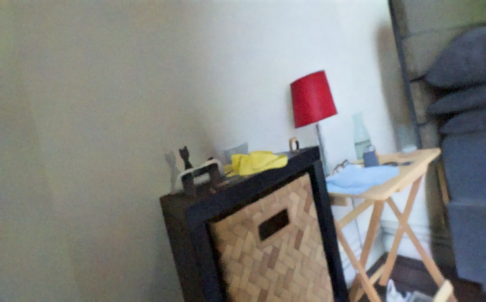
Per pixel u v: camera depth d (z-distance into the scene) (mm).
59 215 736
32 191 576
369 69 1375
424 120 1019
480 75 782
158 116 905
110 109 826
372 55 1342
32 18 733
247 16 1135
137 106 870
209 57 1024
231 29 1087
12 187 475
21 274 426
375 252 1457
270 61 1184
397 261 1387
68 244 742
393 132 1332
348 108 1454
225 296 546
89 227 773
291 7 1279
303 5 1326
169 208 649
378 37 1291
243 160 657
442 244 1216
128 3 878
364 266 920
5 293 359
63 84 764
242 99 1090
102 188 799
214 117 1017
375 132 1426
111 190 811
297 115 995
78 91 783
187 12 989
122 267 811
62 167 748
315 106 938
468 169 920
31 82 723
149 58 902
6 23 654
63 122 757
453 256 1076
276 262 584
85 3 809
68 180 754
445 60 840
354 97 1491
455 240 1009
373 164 1005
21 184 522
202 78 1002
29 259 473
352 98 1480
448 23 1215
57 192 737
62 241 714
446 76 845
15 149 534
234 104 1068
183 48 970
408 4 1013
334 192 915
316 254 649
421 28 1056
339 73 1435
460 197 966
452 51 828
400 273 1293
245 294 535
